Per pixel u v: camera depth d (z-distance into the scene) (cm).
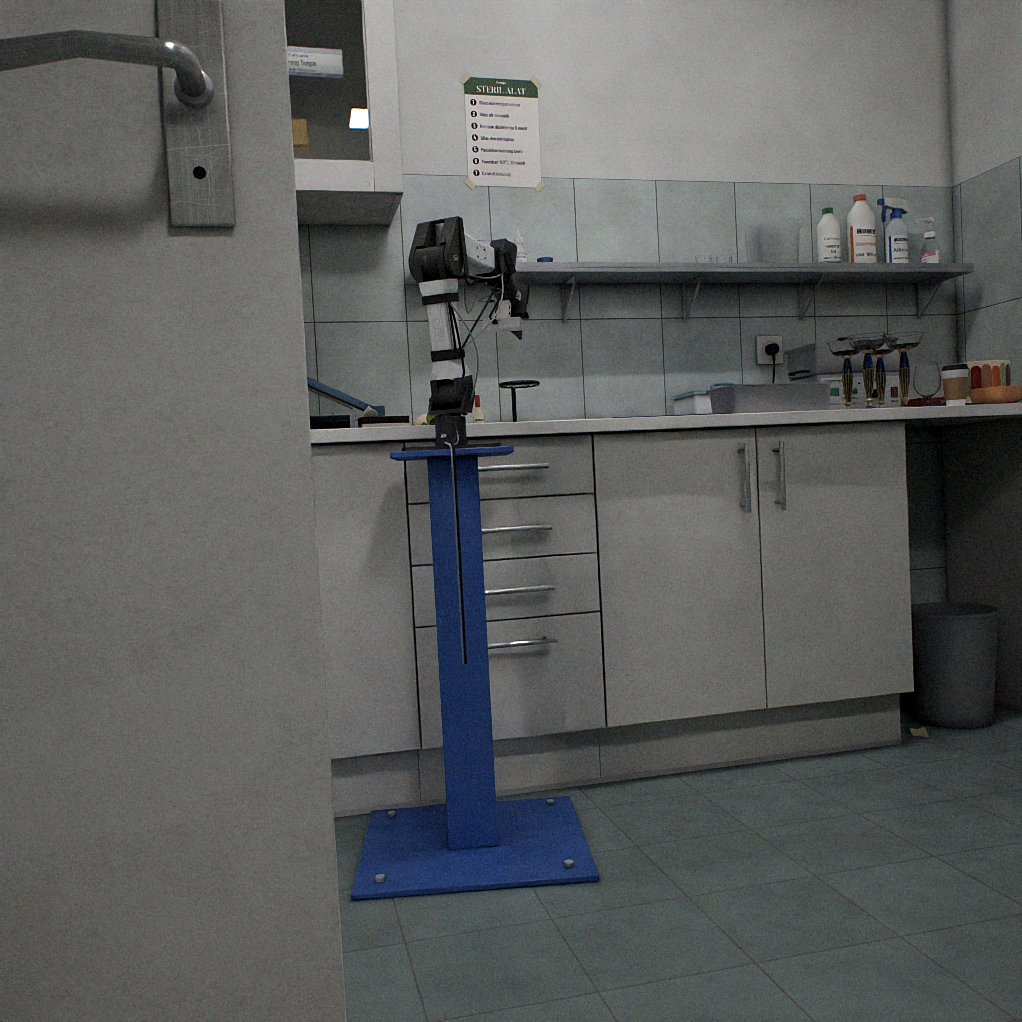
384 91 234.4
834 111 296.3
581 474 227.3
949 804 210.4
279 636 67.5
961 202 303.3
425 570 219.2
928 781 226.0
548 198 275.9
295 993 68.5
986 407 248.2
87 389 64.4
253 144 66.1
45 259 63.6
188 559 66.1
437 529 192.9
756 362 292.8
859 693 246.5
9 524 63.7
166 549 65.8
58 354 64.0
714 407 251.3
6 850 64.3
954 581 306.9
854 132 298.2
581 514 227.6
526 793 232.4
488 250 209.7
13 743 64.2
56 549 64.4
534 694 226.2
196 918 67.0
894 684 248.9
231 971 67.6
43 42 57.4
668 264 268.1
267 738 67.5
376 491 216.1
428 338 269.1
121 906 65.9
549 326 277.1
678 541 233.6
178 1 64.3
